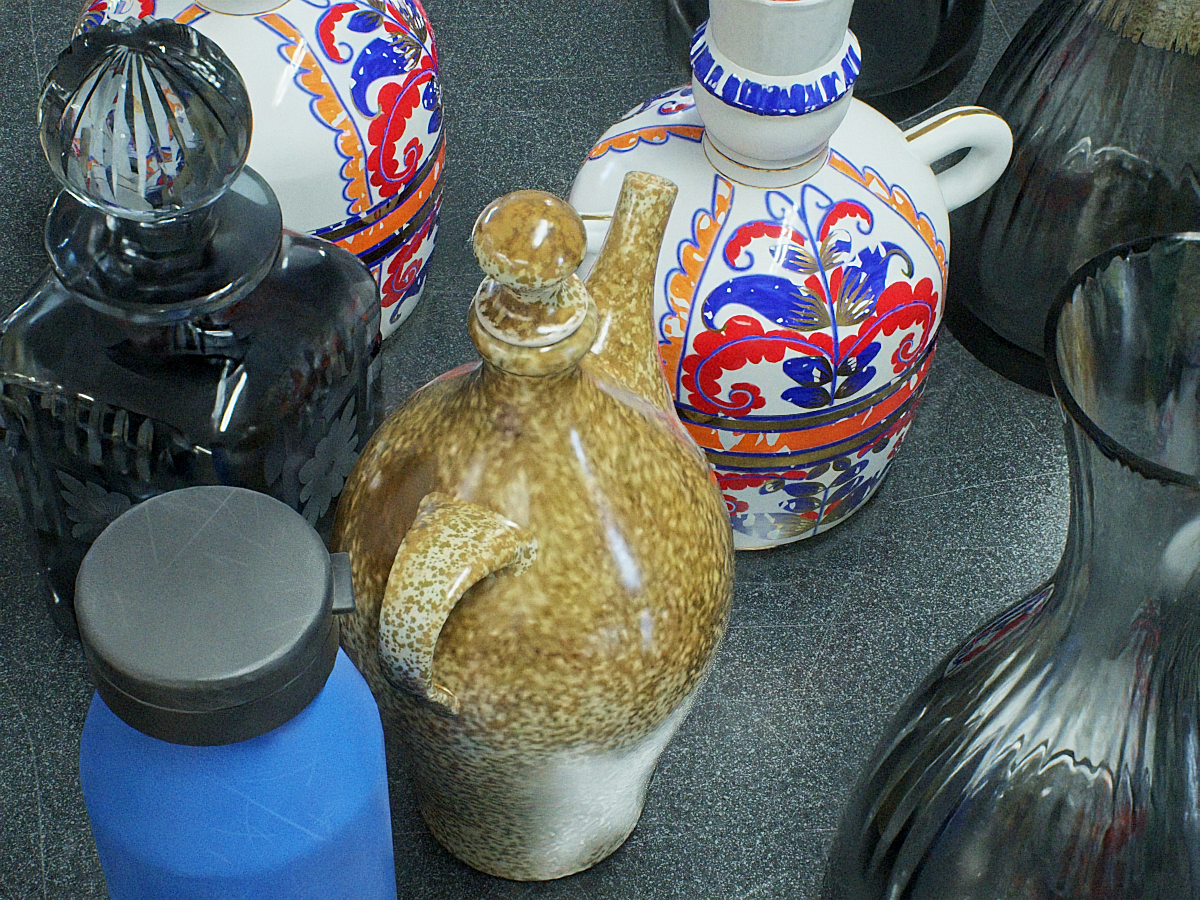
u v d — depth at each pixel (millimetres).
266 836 573
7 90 996
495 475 639
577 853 764
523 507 640
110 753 571
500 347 614
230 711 539
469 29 1025
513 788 701
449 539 630
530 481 638
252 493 562
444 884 777
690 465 674
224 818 567
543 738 671
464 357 913
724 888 778
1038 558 861
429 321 924
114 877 603
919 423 898
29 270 936
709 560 674
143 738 559
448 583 621
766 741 812
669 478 662
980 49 1024
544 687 657
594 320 621
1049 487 880
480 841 756
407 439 662
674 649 669
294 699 549
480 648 652
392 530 658
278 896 589
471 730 672
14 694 818
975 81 1011
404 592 622
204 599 543
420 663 626
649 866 782
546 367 614
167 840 573
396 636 624
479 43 1020
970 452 890
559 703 661
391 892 646
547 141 985
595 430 642
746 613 844
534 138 986
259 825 570
